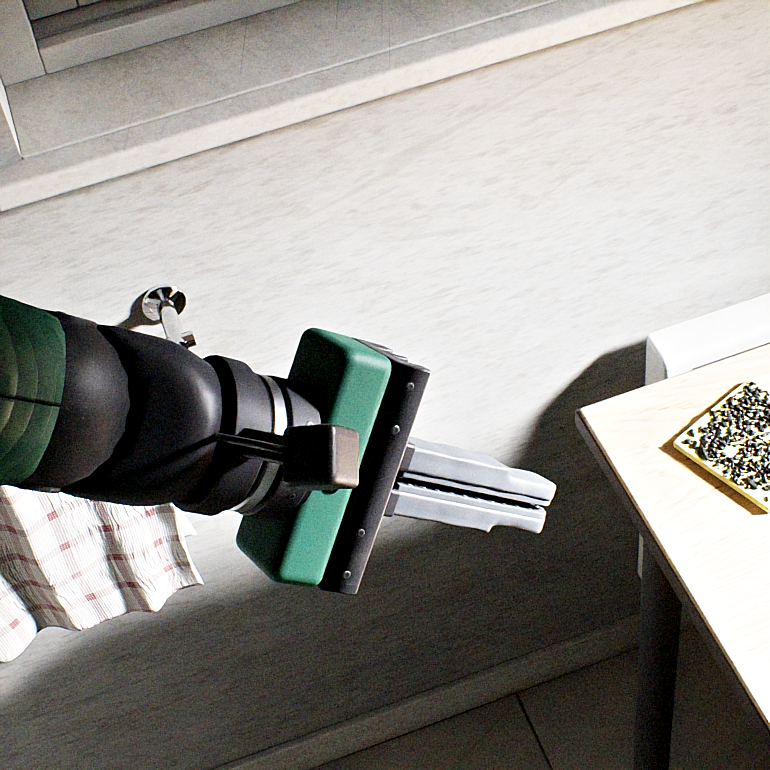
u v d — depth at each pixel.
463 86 1.140
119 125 1.063
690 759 1.745
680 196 1.312
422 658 1.723
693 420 1.162
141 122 1.064
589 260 1.331
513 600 1.700
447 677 1.774
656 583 1.284
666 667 1.391
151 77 1.102
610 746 1.769
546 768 1.759
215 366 0.611
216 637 1.552
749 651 1.009
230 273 1.196
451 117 1.158
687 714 1.787
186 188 1.120
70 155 1.044
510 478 0.678
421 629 1.677
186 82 1.092
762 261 1.416
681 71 1.206
